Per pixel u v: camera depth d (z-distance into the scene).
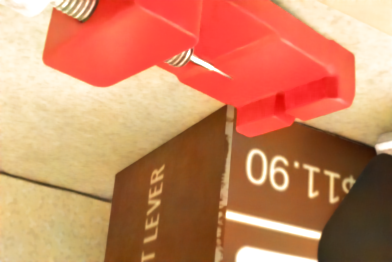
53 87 0.158
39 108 0.171
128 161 0.202
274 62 0.122
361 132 0.166
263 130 0.139
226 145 0.151
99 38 0.102
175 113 0.166
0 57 0.146
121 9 0.096
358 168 0.168
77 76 0.115
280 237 0.149
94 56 0.108
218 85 0.133
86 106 0.167
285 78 0.128
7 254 0.216
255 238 0.146
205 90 0.136
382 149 0.150
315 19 0.121
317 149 0.163
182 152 0.170
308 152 0.161
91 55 0.108
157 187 0.178
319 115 0.129
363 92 0.146
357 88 0.144
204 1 0.108
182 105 0.161
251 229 0.146
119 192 0.203
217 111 0.158
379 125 0.161
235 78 0.130
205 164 0.157
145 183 0.186
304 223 0.154
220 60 0.125
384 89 0.143
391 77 0.138
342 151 0.167
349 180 0.165
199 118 0.167
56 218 0.229
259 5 0.112
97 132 0.182
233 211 0.145
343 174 0.164
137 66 0.110
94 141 0.189
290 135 0.160
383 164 0.089
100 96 0.161
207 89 0.135
